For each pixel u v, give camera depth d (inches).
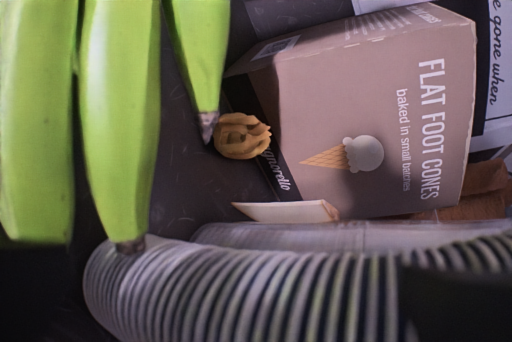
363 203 14.02
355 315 2.30
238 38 14.01
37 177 2.03
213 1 4.47
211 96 5.29
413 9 11.35
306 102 10.89
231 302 2.85
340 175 13.03
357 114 10.68
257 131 9.65
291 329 2.31
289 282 3.03
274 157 13.25
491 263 2.13
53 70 2.39
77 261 3.90
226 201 10.45
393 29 9.10
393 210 13.92
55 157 2.36
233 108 11.93
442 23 8.04
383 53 8.90
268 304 2.76
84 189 4.71
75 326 2.94
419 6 11.64
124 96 3.19
